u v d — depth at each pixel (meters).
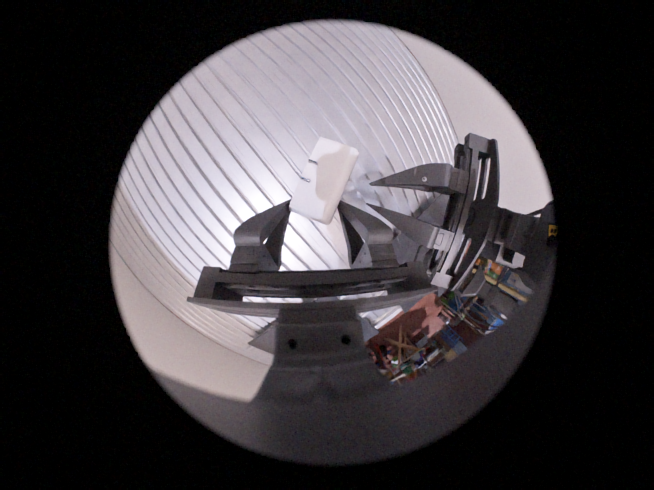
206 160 0.171
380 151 0.257
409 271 0.073
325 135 0.220
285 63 0.126
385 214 0.117
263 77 0.132
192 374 0.168
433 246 0.093
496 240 0.054
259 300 0.312
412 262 0.078
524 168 0.124
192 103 0.103
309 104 0.185
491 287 0.182
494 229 0.055
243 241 0.067
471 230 0.080
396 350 3.011
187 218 0.195
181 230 0.197
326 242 0.303
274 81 0.143
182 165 0.153
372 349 1.926
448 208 0.101
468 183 0.068
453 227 0.087
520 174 0.146
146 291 0.182
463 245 0.090
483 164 0.060
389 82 0.186
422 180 0.085
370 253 0.076
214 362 0.266
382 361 1.818
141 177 0.109
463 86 0.126
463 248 0.089
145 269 0.174
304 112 0.191
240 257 0.064
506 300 0.139
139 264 0.161
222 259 0.251
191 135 0.136
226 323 0.312
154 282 0.196
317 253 0.320
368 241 0.079
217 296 0.054
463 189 0.072
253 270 0.062
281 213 0.103
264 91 0.149
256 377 0.352
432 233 0.088
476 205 0.075
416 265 0.076
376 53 0.138
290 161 0.234
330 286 0.070
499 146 0.165
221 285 0.059
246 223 0.074
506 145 0.142
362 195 0.285
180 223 0.191
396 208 0.319
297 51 0.114
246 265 0.063
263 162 0.220
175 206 0.175
